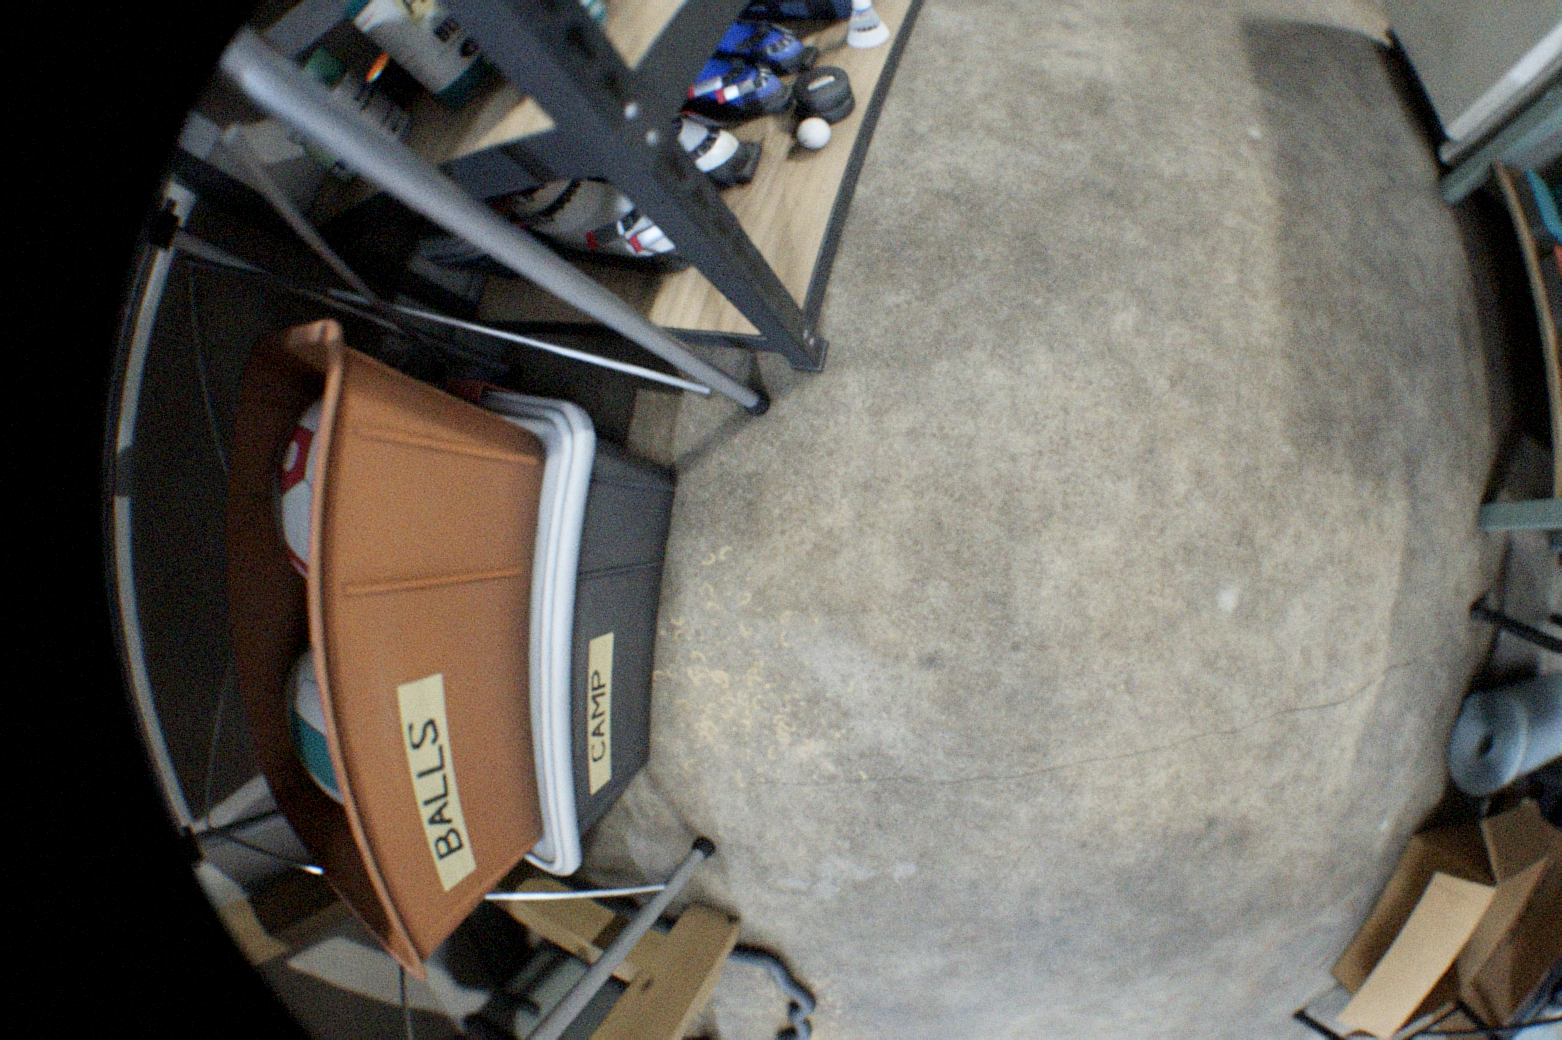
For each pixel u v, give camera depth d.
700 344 0.603
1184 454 0.629
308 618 0.259
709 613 0.630
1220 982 0.553
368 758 0.160
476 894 0.226
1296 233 0.650
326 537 0.150
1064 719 0.609
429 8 0.099
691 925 0.537
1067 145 0.668
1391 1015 0.300
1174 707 0.605
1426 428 0.620
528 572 0.374
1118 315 0.645
